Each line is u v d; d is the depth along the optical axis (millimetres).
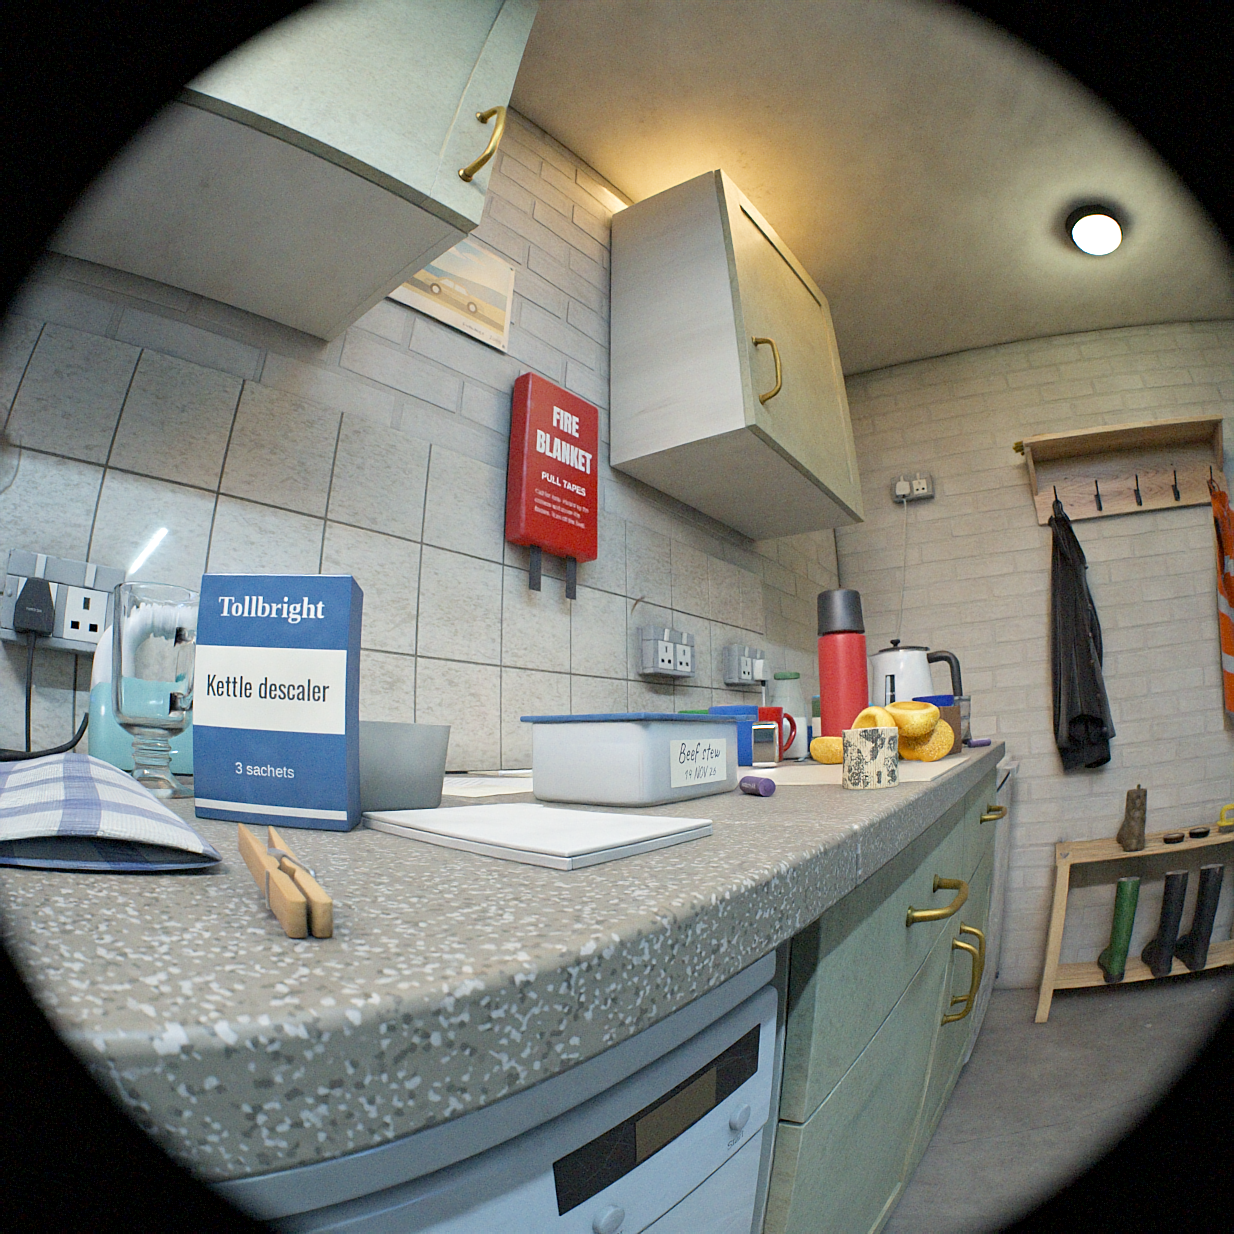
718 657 1466
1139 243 1179
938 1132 947
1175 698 1487
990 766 944
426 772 388
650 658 1198
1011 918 1714
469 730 879
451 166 523
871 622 2179
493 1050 114
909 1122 629
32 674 400
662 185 1365
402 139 467
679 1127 208
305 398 705
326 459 727
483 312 967
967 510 2007
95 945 81
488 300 978
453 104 532
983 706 1905
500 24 588
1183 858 1368
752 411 1046
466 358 941
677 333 1159
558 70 956
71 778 177
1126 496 1634
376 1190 105
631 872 227
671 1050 224
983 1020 1474
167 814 189
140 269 472
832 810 383
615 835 269
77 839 144
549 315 1118
